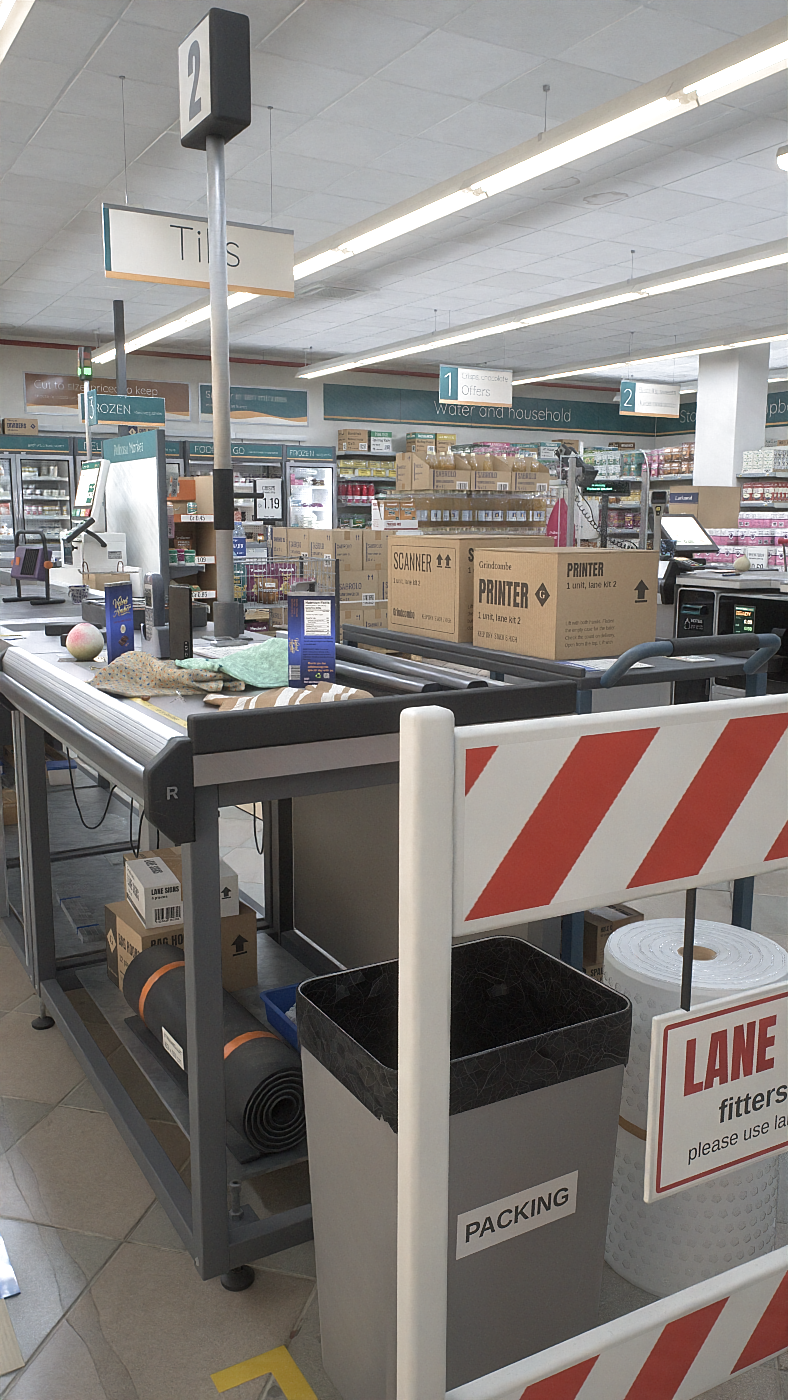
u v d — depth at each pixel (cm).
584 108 549.7
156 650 222.5
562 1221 136.0
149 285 978.3
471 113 556.9
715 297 1023.0
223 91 229.1
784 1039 115.4
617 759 97.4
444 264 893.9
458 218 753.9
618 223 765.4
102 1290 163.7
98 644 221.0
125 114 559.7
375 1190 126.2
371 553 822.1
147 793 135.2
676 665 195.3
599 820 97.5
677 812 101.8
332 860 246.8
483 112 555.5
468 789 90.2
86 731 165.0
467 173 575.3
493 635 217.7
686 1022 107.9
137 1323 157.1
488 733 90.4
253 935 233.4
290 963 247.2
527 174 549.8
